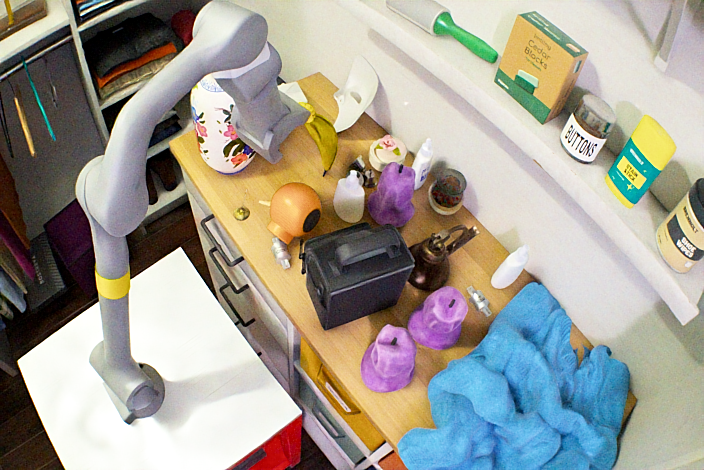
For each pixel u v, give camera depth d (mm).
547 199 779
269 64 540
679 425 521
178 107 1805
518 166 802
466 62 678
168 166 1854
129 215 456
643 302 675
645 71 497
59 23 1014
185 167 968
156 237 1945
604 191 562
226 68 479
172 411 744
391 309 835
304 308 820
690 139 480
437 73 669
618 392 709
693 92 443
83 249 1862
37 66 1336
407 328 818
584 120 538
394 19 726
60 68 1425
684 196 476
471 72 665
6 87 1281
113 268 506
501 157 827
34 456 1332
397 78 956
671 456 470
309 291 804
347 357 779
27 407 1436
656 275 494
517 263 807
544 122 613
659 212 557
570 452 634
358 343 794
